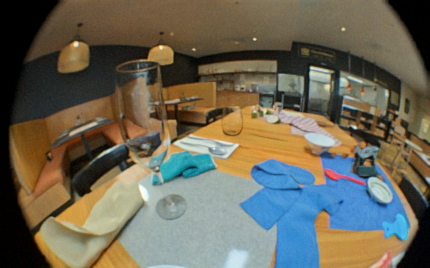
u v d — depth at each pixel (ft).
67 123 3.555
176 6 3.673
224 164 1.002
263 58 12.133
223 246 0.391
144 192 0.657
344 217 0.371
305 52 9.539
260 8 4.086
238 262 0.316
